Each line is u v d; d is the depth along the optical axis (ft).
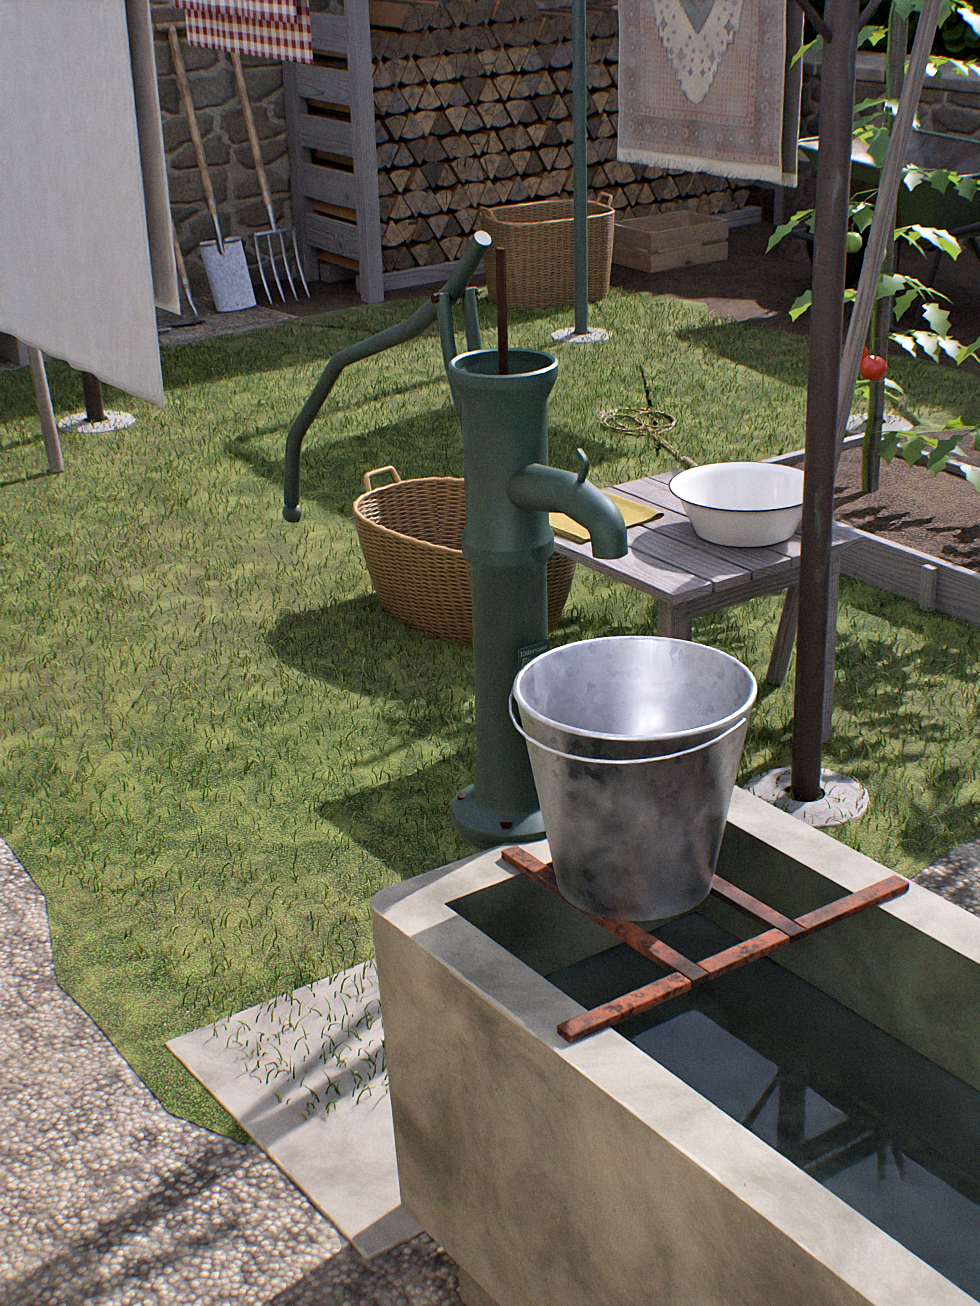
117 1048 9.816
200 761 12.765
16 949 10.727
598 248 24.408
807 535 11.314
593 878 7.256
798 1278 5.756
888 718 13.128
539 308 24.402
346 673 14.077
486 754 7.997
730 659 7.435
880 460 17.390
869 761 12.542
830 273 10.651
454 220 25.988
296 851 11.531
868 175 22.538
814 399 10.970
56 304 15.567
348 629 14.849
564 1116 6.694
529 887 7.799
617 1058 6.571
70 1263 8.370
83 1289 8.220
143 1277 8.275
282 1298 8.131
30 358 18.399
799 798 11.966
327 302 25.105
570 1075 6.575
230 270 24.790
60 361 22.639
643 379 21.082
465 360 7.540
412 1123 7.793
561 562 14.253
